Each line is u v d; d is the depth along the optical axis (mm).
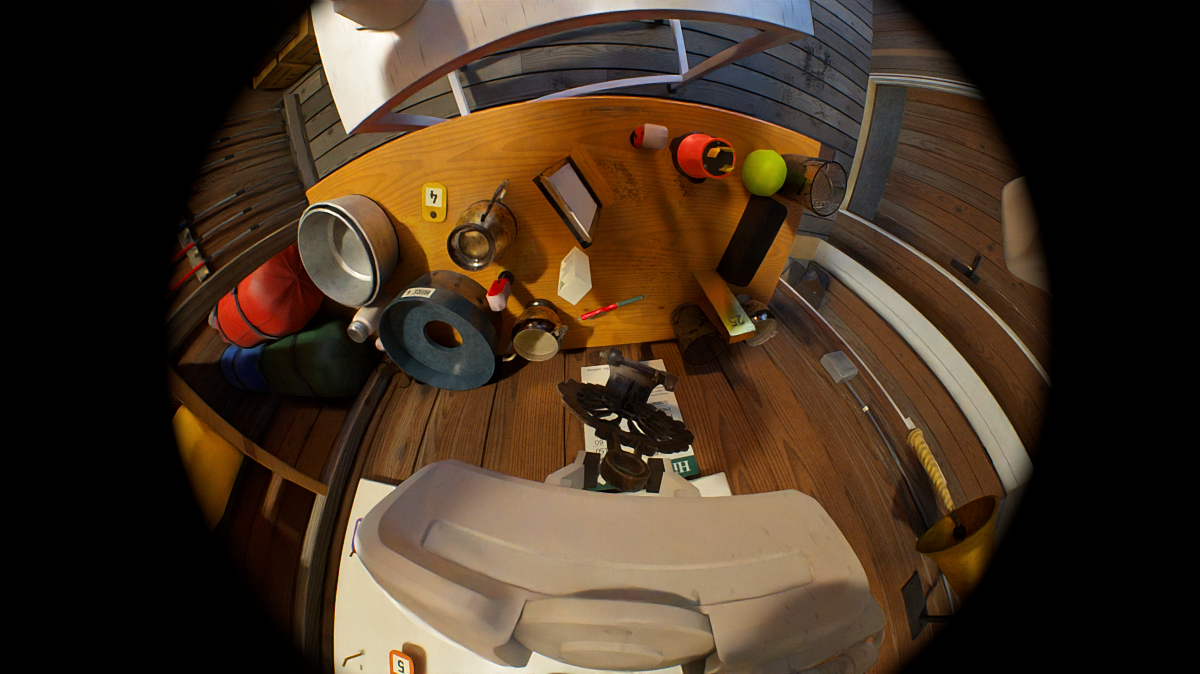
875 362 956
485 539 62
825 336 550
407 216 270
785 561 51
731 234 363
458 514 68
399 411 392
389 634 91
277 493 169
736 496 90
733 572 53
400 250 303
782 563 51
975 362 350
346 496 238
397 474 296
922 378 628
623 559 60
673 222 344
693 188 307
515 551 60
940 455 445
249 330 163
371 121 210
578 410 191
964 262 389
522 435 377
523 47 544
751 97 733
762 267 414
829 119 734
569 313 445
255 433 215
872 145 727
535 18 157
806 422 369
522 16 151
